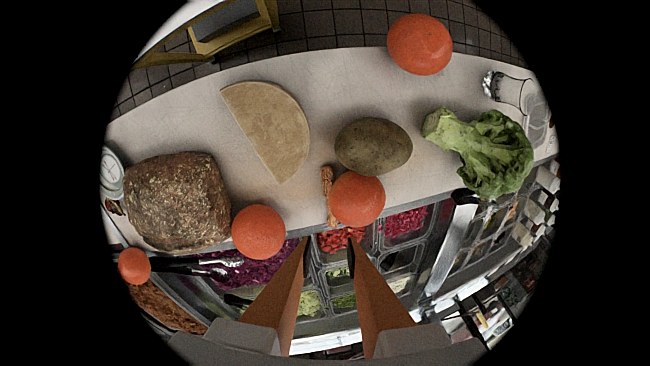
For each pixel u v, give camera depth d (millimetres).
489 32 1006
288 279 82
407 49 175
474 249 740
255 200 298
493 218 674
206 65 876
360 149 224
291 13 838
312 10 848
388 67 236
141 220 180
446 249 524
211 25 557
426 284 616
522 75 268
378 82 245
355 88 244
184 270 391
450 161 338
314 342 696
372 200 250
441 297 707
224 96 190
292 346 692
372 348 54
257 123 214
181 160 204
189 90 199
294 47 944
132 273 241
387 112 269
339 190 258
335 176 305
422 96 265
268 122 217
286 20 853
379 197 256
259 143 226
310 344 706
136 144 207
